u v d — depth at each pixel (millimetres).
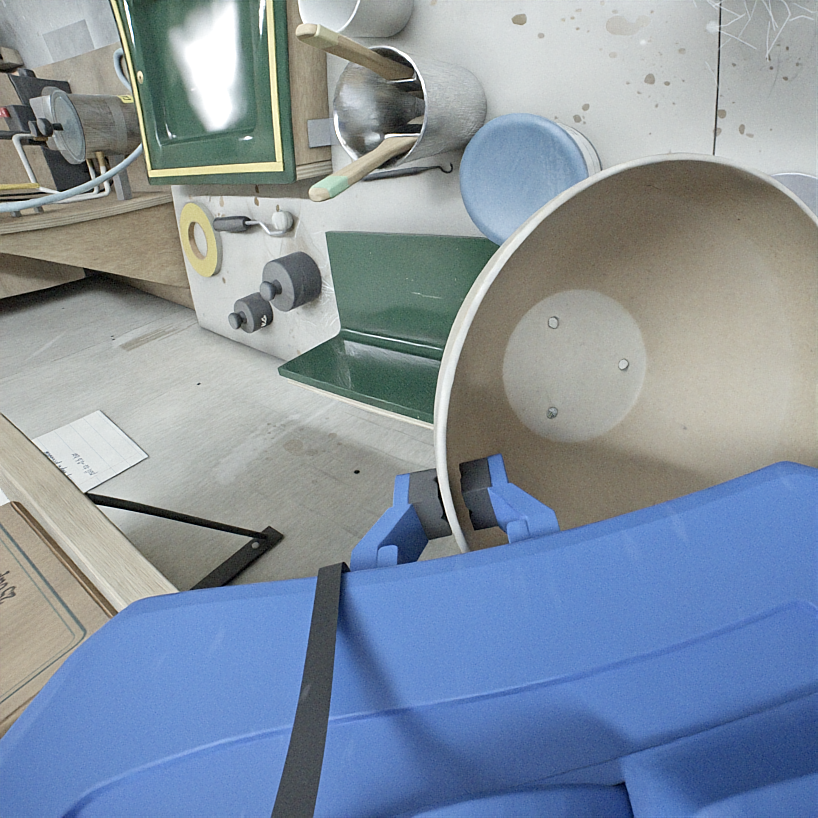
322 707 69
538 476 239
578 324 263
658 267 241
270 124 545
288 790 57
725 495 108
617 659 78
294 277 653
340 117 437
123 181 853
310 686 73
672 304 254
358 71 420
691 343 256
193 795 69
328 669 77
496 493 138
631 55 404
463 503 166
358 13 416
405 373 550
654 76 402
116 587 182
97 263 789
